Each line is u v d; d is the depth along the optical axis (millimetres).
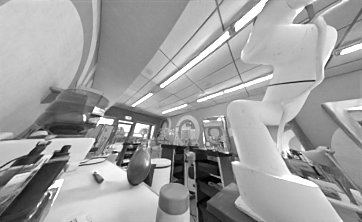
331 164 1085
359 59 2557
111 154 3482
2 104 667
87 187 275
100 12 1435
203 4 1559
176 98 4307
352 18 1899
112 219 166
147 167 263
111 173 362
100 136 3983
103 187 264
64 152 320
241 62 2401
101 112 908
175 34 1876
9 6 484
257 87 3312
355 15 1873
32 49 632
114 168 421
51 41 728
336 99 2800
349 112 2585
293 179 217
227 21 1720
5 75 582
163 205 130
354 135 2494
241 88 3367
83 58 1359
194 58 2249
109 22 1561
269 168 226
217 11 1624
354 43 2214
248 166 244
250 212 214
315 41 272
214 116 4570
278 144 286
